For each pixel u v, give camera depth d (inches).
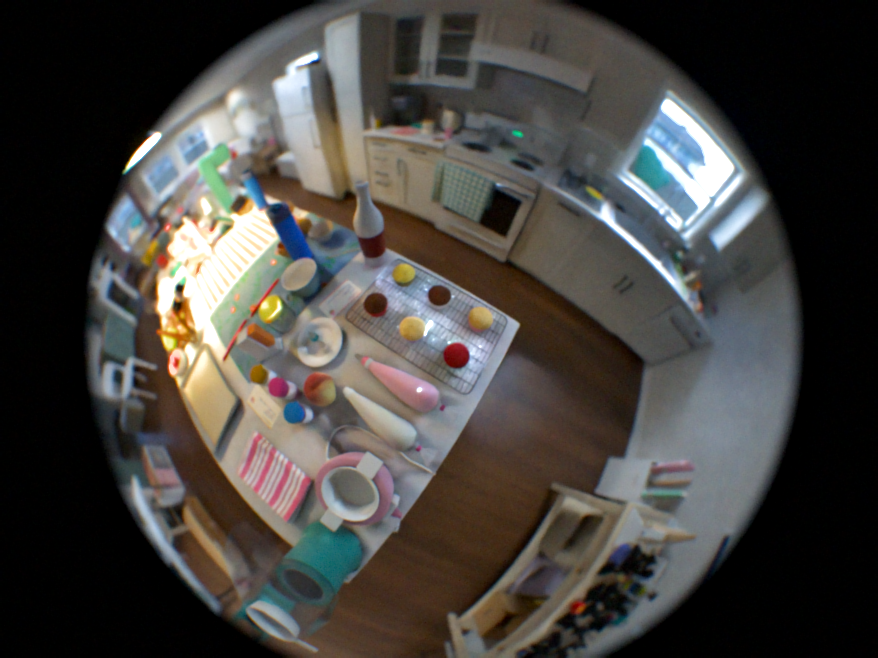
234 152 70.42
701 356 36.57
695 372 37.40
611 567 14.83
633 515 19.39
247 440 15.42
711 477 15.05
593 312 65.14
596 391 59.85
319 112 38.77
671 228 37.69
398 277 21.98
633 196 40.68
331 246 25.78
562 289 66.73
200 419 14.31
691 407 33.95
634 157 31.99
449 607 28.65
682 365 44.74
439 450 18.28
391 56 25.29
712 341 32.26
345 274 24.26
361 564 12.33
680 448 31.00
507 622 19.70
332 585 6.62
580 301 65.50
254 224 26.90
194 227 20.52
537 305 69.36
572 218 45.03
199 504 24.84
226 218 25.20
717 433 20.02
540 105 34.26
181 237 18.55
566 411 56.52
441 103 45.89
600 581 14.31
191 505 21.05
